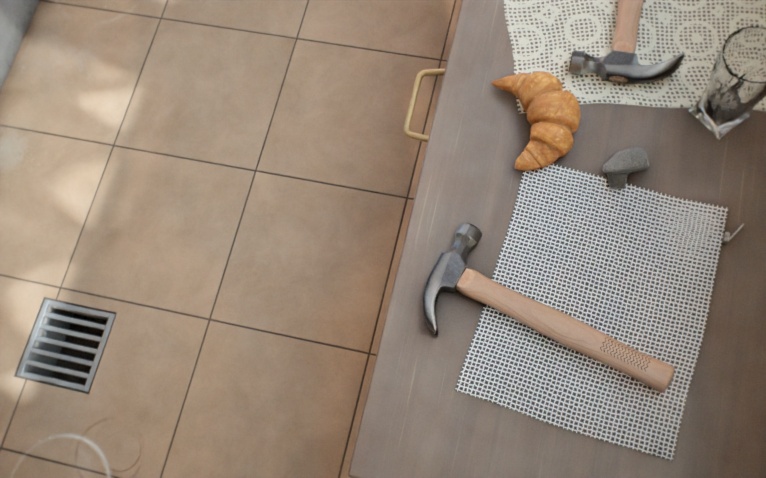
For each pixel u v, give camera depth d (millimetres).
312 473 1328
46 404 1411
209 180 1525
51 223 1528
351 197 1485
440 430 873
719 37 997
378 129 1526
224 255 1472
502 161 971
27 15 1671
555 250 926
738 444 839
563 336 864
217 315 1435
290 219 1482
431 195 965
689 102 971
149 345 1429
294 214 1485
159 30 1650
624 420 856
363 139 1522
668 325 887
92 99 1610
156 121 1579
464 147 982
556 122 932
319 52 1595
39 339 1453
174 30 1646
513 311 882
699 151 950
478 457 860
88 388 1414
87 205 1533
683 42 999
